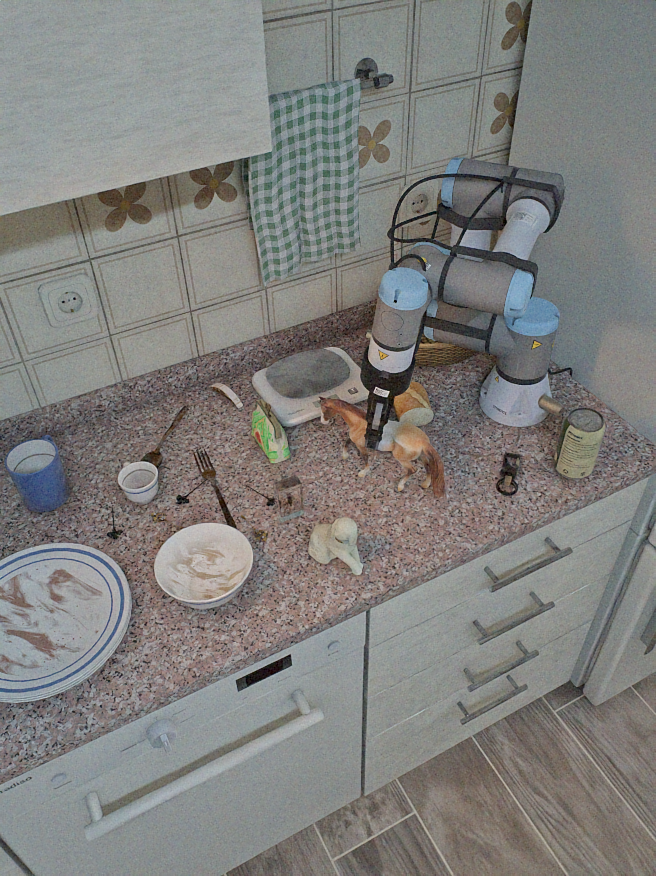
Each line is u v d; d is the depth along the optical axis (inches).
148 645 41.51
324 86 46.39
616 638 66.30
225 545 44.63
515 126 55.62
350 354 59.84
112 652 40.27
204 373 57.30
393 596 44.58
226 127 33.11
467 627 54.28
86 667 39.28
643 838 66.69
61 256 47.24
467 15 50.31
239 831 57.56
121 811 42.84
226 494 49.40
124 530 47.41
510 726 74.23
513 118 57.37
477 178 43.78
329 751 56.37
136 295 51.40
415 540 46.32
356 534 42.31
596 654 70.89
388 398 43.09
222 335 56.90
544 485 49.34
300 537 46.69
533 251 58.57
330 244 53.19
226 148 33.70
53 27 27.72
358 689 52.20
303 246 52.32
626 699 75.98
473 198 45.12
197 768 48.11
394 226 42.33
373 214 56.66
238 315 56.47
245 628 42.14
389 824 67.97
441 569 45.34
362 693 53.00
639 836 66.81
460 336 51.24
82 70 29.04
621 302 52.15
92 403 54.14
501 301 39.46
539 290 59.52
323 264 57.31
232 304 55.60
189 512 48.36
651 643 64.49
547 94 51.72
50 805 42.49
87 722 38.41
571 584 58.54
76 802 43.63
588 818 67.98
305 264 56.51
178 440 53.18
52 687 38.50
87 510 48.68
